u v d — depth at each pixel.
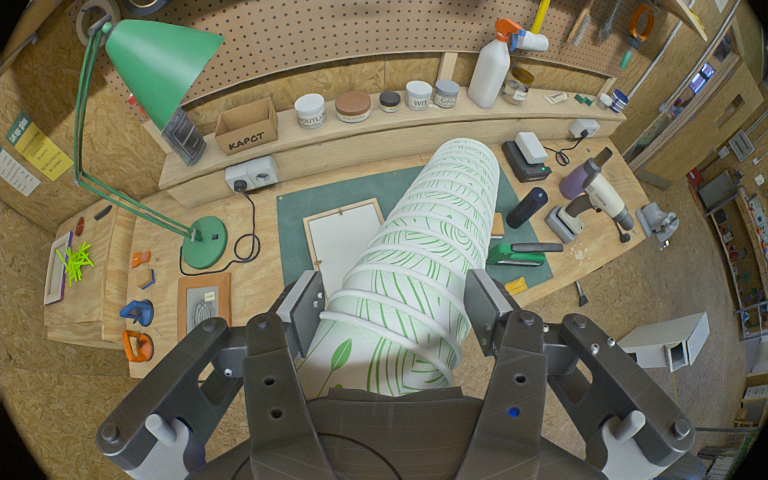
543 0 0.376
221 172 0.583
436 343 0.096
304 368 0.085
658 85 0.731
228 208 0.665
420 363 0.087
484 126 0.711
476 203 0.172
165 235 0.616
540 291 0.595
